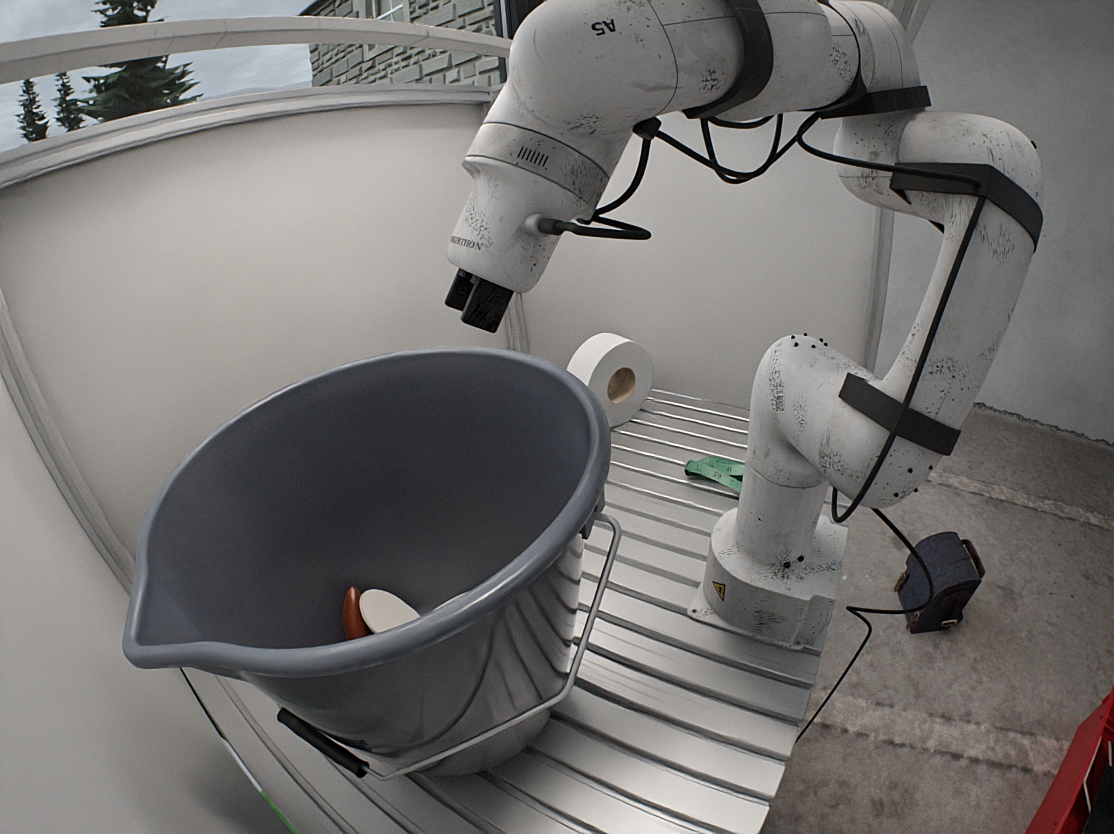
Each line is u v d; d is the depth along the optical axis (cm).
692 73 15.8
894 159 22.7
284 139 47.8
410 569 47.0
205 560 26.1
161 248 38.8
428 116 66.5
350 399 39.4
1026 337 170.1
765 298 70.3
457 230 23.4
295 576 36.9
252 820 20.9
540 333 98.3
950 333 19.8
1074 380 158.4
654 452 72.5
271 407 34.9
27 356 27.2
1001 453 166.9
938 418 21.6
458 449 42.6
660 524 58.9
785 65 16.1
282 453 36.2
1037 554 113.8
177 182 37.7
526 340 100.8
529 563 18.3
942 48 128.7
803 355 31.9
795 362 32.1
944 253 19.5
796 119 53.3
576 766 33.3
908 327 212.2
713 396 84.0
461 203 79.1
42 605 14.2
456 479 44.0
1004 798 56.1
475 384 39.3
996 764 63.9
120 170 31.1
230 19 21.5
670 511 60.8
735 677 39.2
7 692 7.3
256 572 32.2
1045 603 96.5
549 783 32.0
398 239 70.0
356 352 68.9
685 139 63.8
